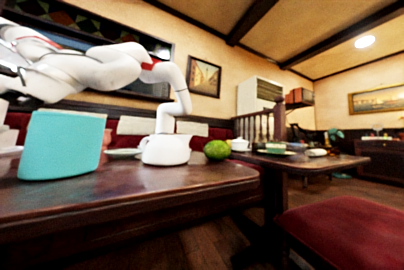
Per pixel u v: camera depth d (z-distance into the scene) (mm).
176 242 622
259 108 1412
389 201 1145
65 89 241
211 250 584
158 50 1325
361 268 250
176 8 1344
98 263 508
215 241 636
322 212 407
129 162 277
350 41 1702
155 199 136
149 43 1289
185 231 696
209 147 306
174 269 495
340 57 2030
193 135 1221
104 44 1081
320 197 1178
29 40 284
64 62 237
